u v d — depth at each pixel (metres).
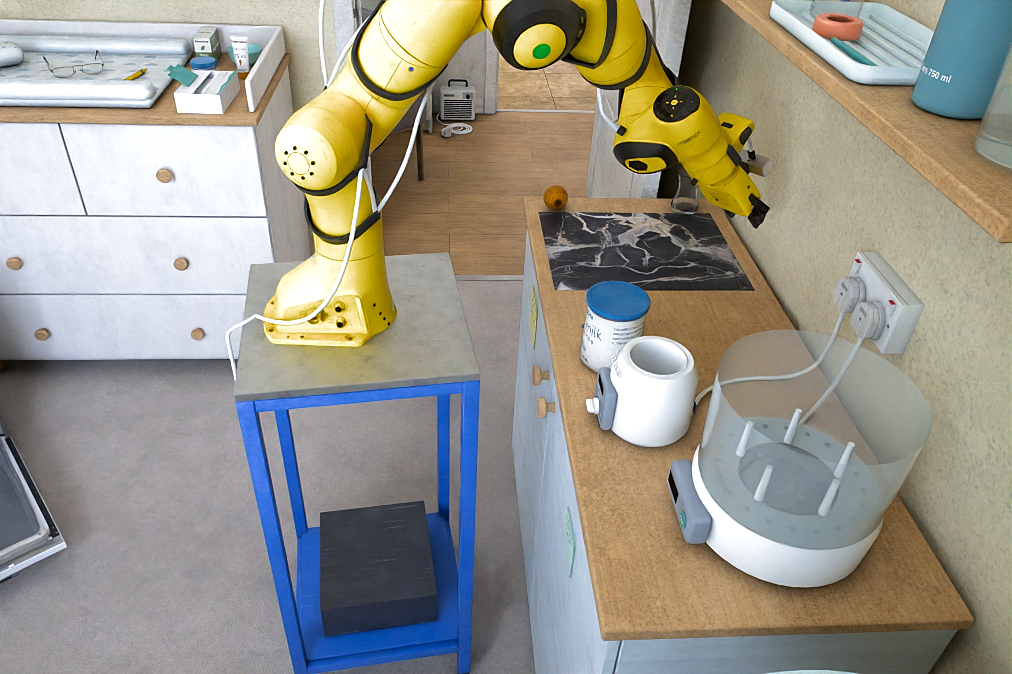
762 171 1.361
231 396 2.483
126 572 1.942
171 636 1.808
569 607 1.232
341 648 1.641
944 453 1.037
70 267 2.264
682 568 0.987
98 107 2.035
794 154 1.477
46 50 2.294
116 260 2.260
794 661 0.998
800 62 0.976
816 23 1.002
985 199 0.650
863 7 1.113
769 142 1.590
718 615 0.934
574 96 4.851
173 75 2.030
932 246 1.062
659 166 1.285
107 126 2.022
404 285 1.415
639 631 0.915
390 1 0.980
